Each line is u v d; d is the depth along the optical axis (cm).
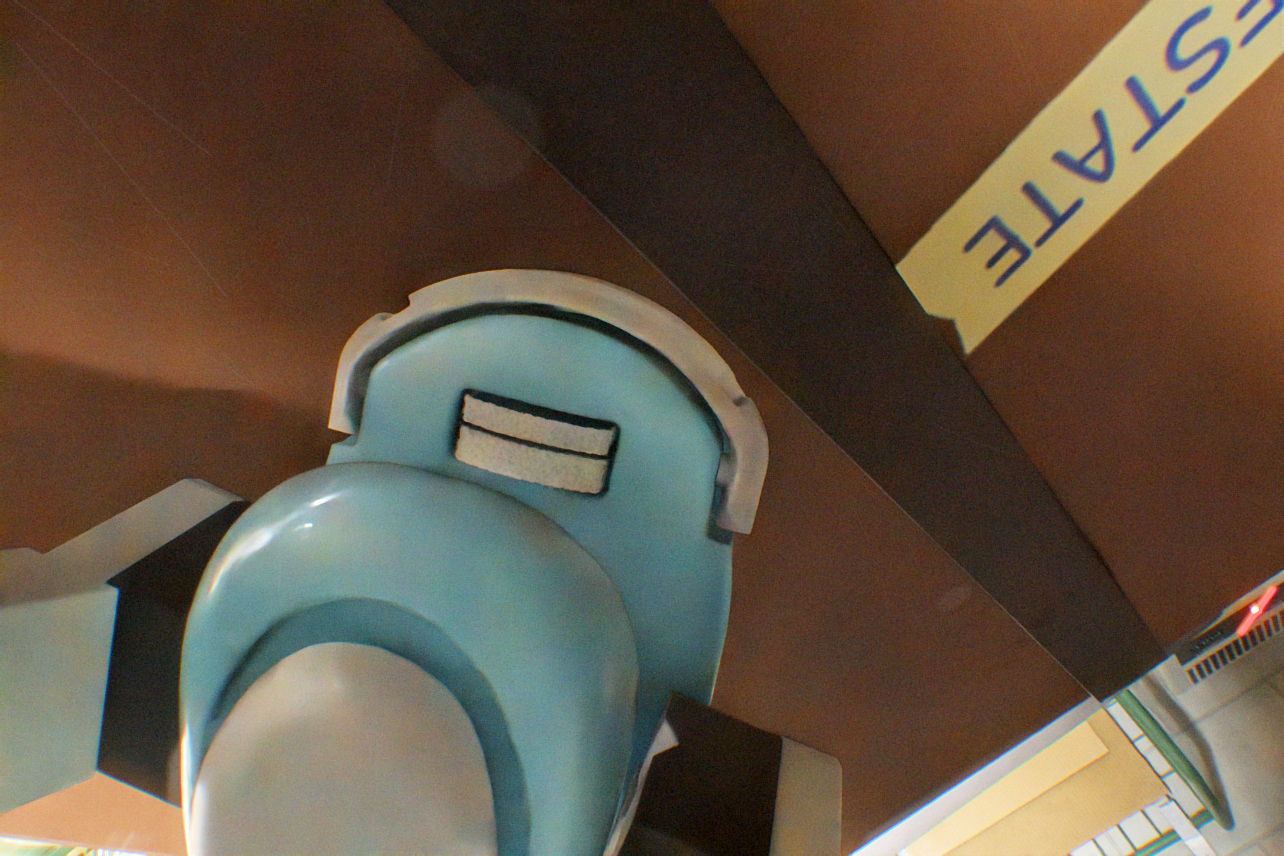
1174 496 20.1
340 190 9.4
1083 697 26.3
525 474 7.3
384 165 9.4
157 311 9.6
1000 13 10.7
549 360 7.3
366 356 7.7
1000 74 11.2
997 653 22.3
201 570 6.7
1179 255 14.7
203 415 10.6
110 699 6.6
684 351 7.3
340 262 9.9
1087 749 171.6
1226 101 12.7
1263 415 19.0
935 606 19.6
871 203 11.9
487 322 7.4
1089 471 18.1
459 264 10.4
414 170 9.5
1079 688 25.7
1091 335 15.3
